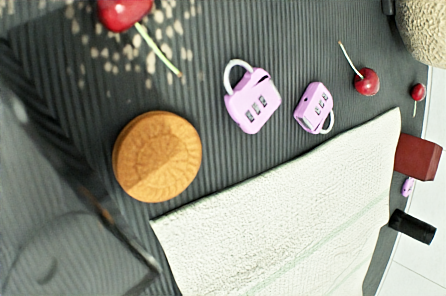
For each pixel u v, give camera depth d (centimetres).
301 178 21.7
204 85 15.3
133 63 12.8
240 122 16.1
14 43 9.3
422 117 38.0
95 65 11.8
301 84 19.6
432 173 32.5
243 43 15.9
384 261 47.8
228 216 18.4
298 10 17.5
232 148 17.6
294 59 18.5
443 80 41.0
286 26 17.3
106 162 13.4
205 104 15.7
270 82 16.4
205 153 16.6
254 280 20.1
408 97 32.2
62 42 10.6
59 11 10.1
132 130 12.5
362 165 27.7
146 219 15.6
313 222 24.1
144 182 13.5
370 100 26.0
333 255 30.0
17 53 9.6
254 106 16.1
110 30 10.5
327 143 22.5
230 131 17.2
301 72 19.2
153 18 12.6
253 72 15.7
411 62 30.6
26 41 9.6
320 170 23.0
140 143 12.8
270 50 17.1
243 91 15.6
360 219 31.6
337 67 21.5
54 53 10.6
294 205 22.4
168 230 16.0
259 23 16.1
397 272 58.7
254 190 19.1
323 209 24.9
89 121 12.4
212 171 17.3
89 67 11.7
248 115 16.0
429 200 49.1
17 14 9.0
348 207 28.3
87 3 10.6
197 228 17.2
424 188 49.7
